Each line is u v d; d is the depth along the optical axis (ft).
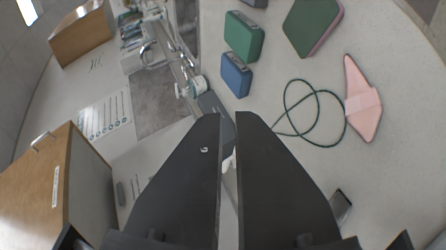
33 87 3.547
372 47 0.312
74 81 3.464
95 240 1.081
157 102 2.779
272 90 1.054
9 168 0.945
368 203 0.447
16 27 2.436
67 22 3.580
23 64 2.980
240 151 0.211
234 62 1.280
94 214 1.222
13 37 2.342
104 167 1.800
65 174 0.962
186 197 0.172
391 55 0.235
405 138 0.229
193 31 2.998
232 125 1.840
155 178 0.204
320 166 0.776
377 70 0.318
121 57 3.032
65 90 3.312
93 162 1.531
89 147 1.525
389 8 0.179
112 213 1.611
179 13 2.750
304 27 0.553
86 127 2.575
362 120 0.432
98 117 2.682
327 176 0.730
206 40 1.866
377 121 0.355
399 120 0.252
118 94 2.967
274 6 0.761
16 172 0.927
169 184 0.191
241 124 0.260
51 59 4.764
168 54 3.488
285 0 0.669
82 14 3.580
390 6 0.171
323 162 0.746
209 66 2.048
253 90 1.287
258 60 1.096
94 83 3.277
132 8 5.037
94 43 4.224
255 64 1.147
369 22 0.289
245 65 1.255
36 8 3.684
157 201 0.174
